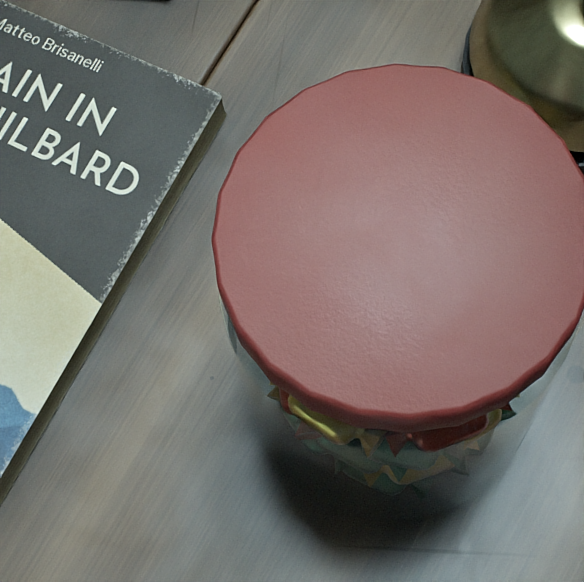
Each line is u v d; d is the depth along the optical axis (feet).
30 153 1.599
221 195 1.096
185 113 1.592
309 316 1.052
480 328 1.035
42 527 1.490
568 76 1.455
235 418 1.509
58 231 1.560
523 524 1.437
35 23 1.659
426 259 1.058
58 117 1.611
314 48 1.656
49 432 1.526
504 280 1.046
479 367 1.024
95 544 1.477
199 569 1.456
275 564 1.449
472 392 1.018
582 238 1.050
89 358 1.551
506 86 1.493
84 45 1.641
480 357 1.027
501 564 1.425
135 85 1.614
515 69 1.480
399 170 1.086
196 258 1.579
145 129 1.592
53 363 1.505
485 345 1.030
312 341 1.045
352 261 1.064
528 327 1.031
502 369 1.022
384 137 1.097
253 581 1.446
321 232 1.075
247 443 1.498
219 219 1.088
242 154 1.105
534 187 1.069
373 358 1.035
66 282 1.537
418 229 1.067
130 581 1.459
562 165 1.073
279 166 1.098
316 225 1.077
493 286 1.045
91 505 1.492
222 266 1.074
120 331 1.558
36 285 1.540
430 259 1.058
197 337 1.545
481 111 1.096
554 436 1.465
